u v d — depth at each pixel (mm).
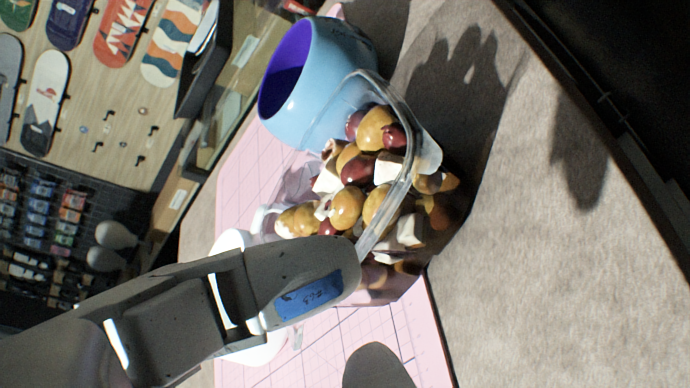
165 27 2124
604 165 190
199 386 503
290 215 297
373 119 247
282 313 126
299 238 137
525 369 194
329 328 323
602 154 192
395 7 381
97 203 3016
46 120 2350
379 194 228
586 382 168
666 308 150
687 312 142
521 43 251
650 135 1035
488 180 246
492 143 251
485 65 271
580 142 203
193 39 866
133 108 2487
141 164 2802
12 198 2637
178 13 2075
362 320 295
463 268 243
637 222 170
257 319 126
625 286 167
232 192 575
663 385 141
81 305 108
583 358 172
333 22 341
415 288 265
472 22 292
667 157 983
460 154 269
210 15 835
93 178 2843
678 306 146
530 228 215
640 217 169
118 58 2176
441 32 317
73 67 2217
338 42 329
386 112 246
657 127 1022
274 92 406
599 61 1215
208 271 124
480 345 219
